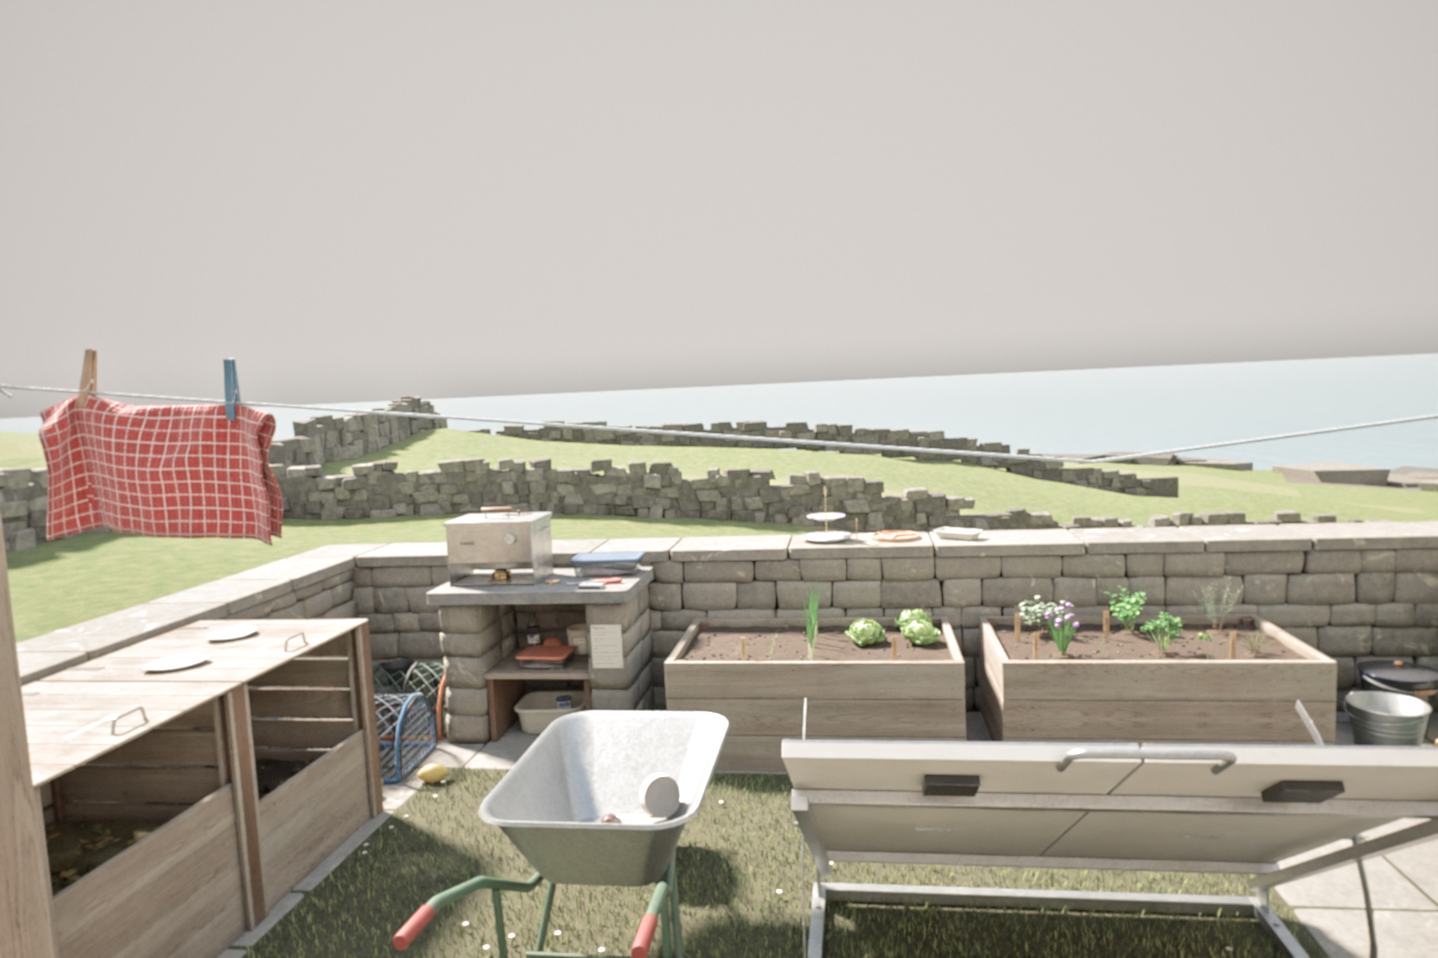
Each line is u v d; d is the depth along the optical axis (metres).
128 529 1.135
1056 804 2.012
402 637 5.186
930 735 4.009
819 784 2.054
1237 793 1.940
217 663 3.250
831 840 2.767
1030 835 2.525
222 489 1.118
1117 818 2.248
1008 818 2.315
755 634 4.688
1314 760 1.700
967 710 4.859
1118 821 2.283
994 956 2.744
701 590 4.908
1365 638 4.464
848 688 4.040
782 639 4.577
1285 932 2.743
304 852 3.391
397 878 3.362
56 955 2.329
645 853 2.513
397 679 4.845
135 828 3.073
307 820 3.416
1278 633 4.183
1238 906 2.902
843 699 4.051
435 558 5.095
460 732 4.610
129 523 1.132
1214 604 4.549
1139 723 3.878
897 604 4.771
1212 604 4.343
